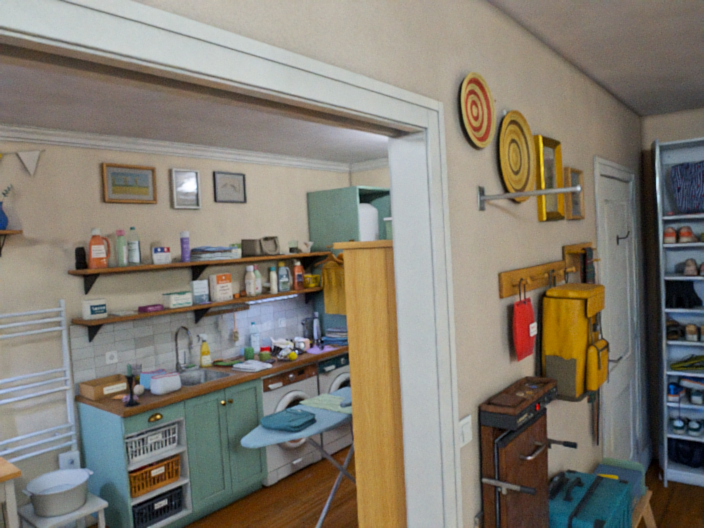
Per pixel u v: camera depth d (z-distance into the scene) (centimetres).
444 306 154.9
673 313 389.8
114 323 368.6
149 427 321.0
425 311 154.0
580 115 271.5
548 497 197.4
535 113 220.0
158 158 398.5
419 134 151.5
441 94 158.6
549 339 207.6
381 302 173.7
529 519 182.3
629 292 353.4
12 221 319.8
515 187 196.5
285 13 108.9
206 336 415.1
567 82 256.0
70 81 245.0
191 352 416.7
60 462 332.1
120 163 375.0
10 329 317.6
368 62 130.7
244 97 111.0
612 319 316.4
